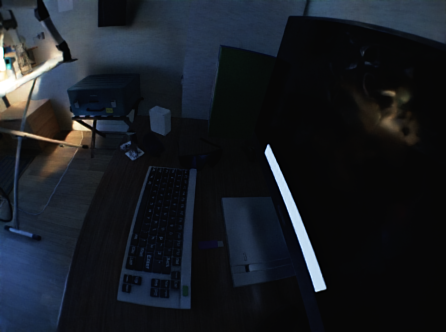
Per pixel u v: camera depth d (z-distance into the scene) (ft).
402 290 0.281
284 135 1.083
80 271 0.767
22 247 1.964
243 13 1.524
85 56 3.518
